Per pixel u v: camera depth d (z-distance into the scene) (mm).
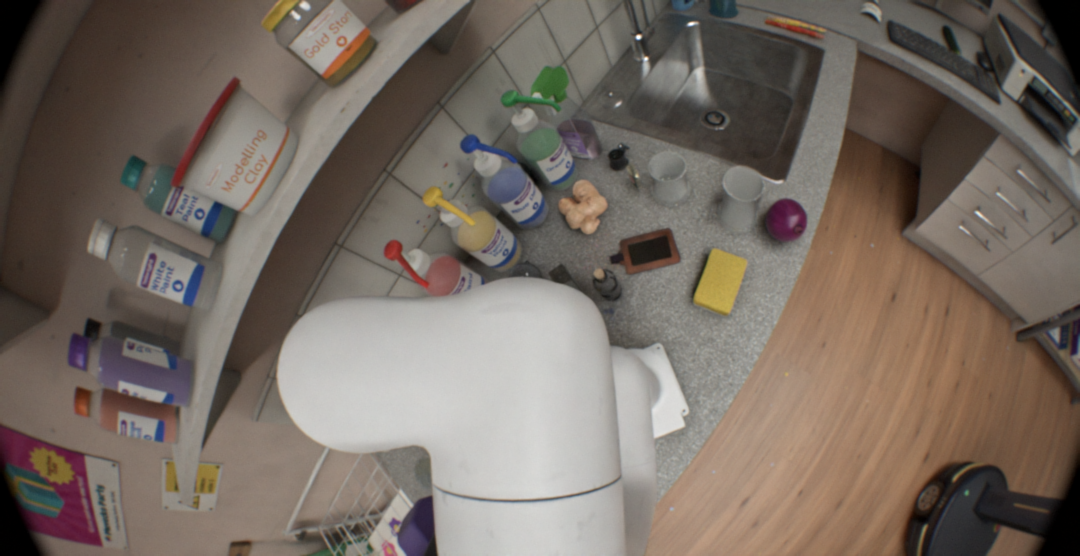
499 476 95
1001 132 257
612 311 593
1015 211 316
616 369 289
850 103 1119
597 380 118
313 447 650
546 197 737
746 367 467
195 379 244
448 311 122
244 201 238
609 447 111
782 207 452
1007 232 398
